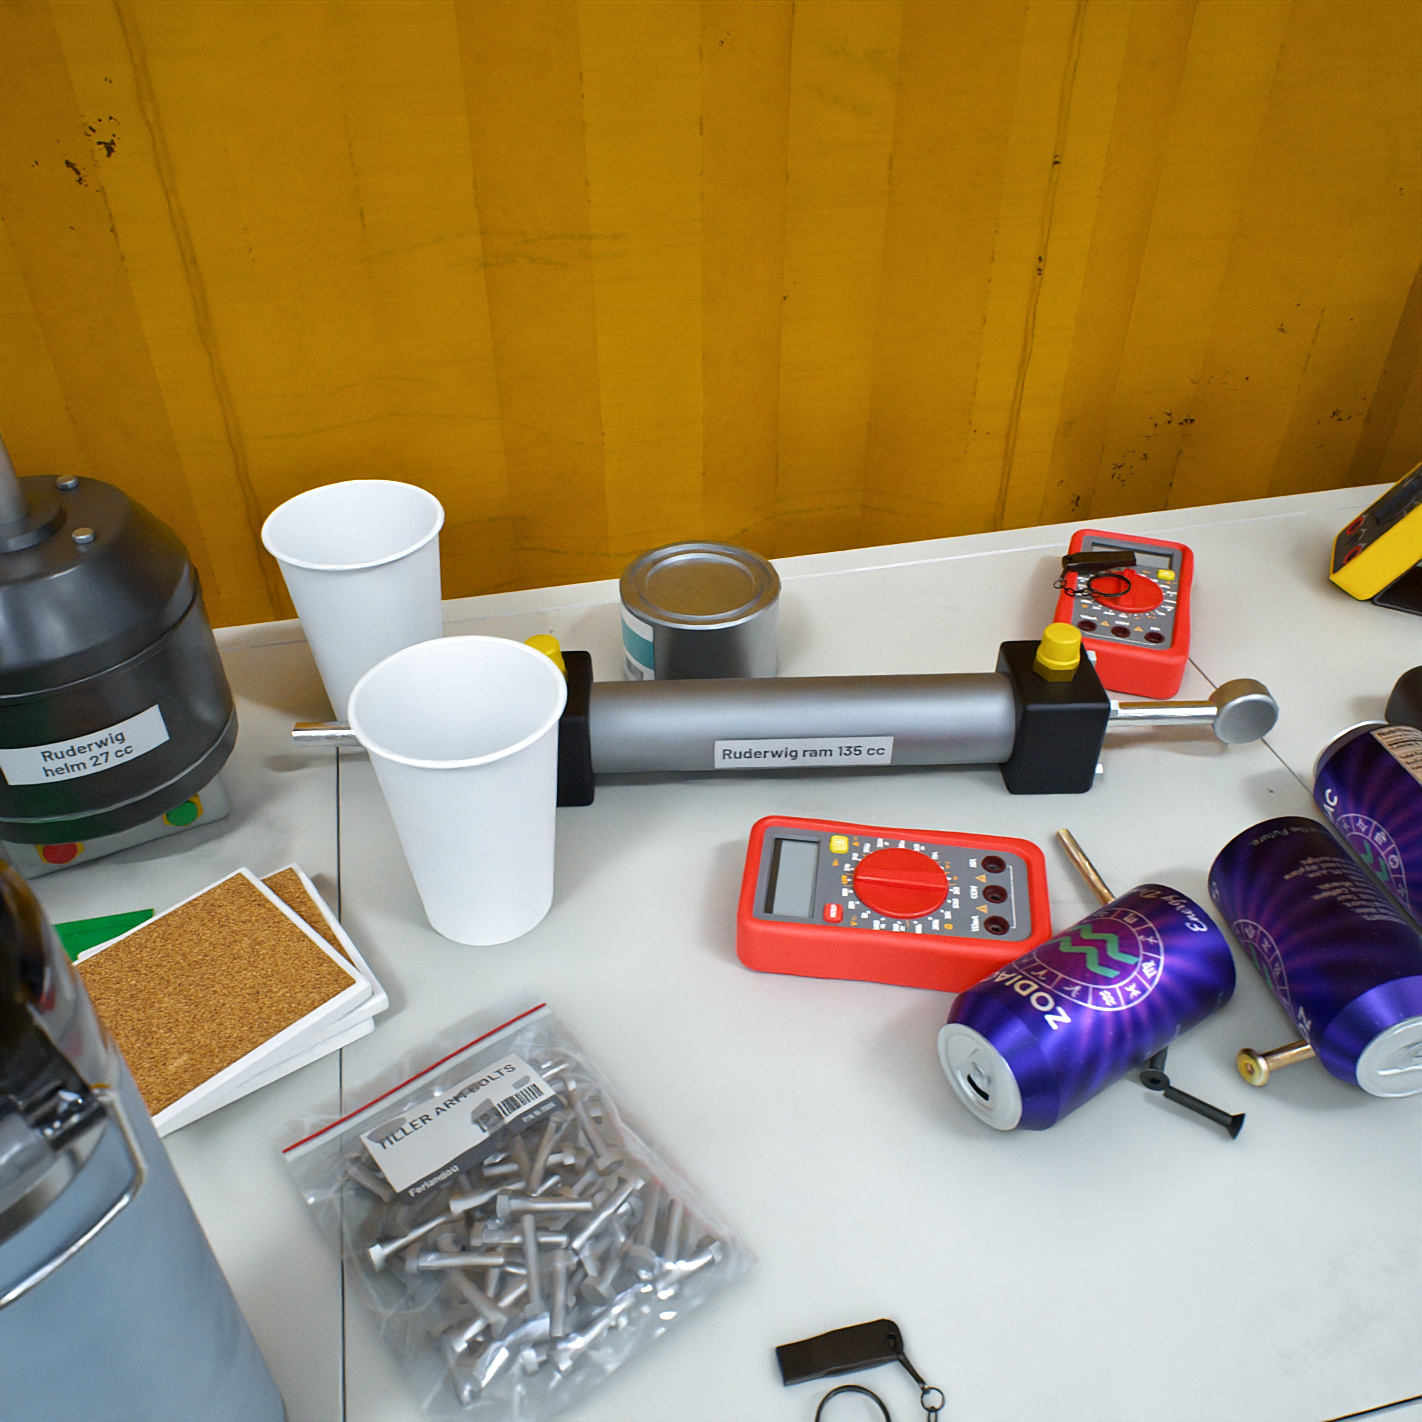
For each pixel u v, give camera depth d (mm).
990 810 651
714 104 755
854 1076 524
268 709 717
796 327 887
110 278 738
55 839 576
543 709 560
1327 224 900
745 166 793
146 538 562
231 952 536
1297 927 515
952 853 588
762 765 645
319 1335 440
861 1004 553
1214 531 873
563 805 650
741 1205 478
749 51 754
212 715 606
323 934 558
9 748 542
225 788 665
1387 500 786
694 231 793
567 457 882
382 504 680
